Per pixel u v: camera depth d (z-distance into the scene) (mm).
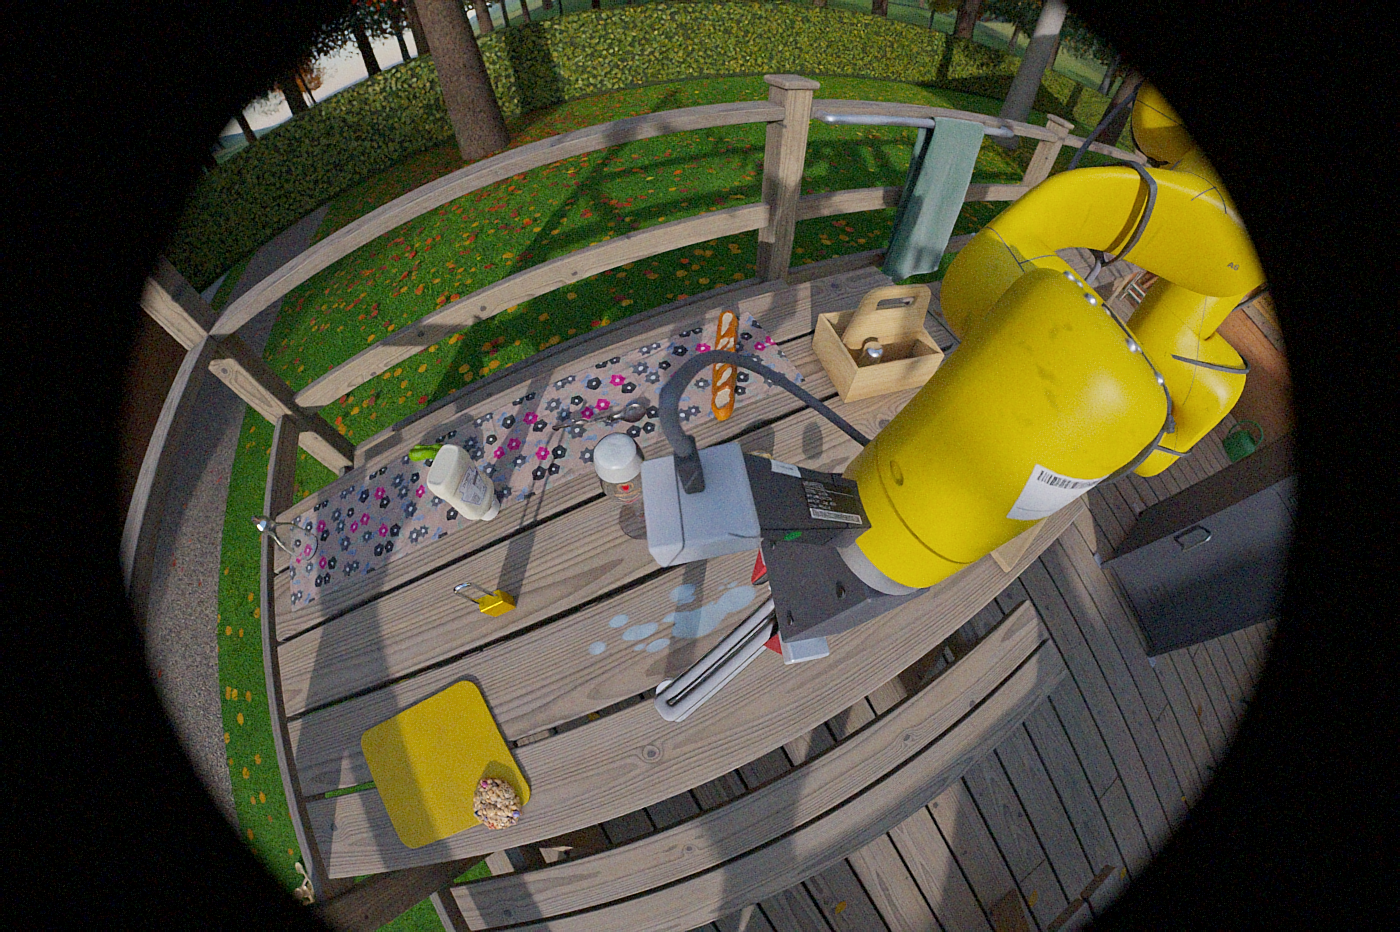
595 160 2842
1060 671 723
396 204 675
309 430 940
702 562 582
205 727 882
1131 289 2064
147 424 1614
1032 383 100
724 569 577
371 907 385
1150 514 1212
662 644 529
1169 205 108
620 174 2656
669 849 609
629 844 612
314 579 553
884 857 869
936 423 136
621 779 445
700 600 558
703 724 481
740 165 2695
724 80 4433
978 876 788
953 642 867
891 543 162
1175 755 832
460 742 451
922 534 150
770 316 805
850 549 184
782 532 149
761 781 1016
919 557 157
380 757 425
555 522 611
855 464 188
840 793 654
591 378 735
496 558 584
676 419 114
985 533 135
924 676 982
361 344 1903
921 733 699
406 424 1195
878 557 171
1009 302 108
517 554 587
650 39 3676
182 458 1589
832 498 163
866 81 4984
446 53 2166
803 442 669
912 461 147
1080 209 142
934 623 531
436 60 2211
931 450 138
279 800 820
